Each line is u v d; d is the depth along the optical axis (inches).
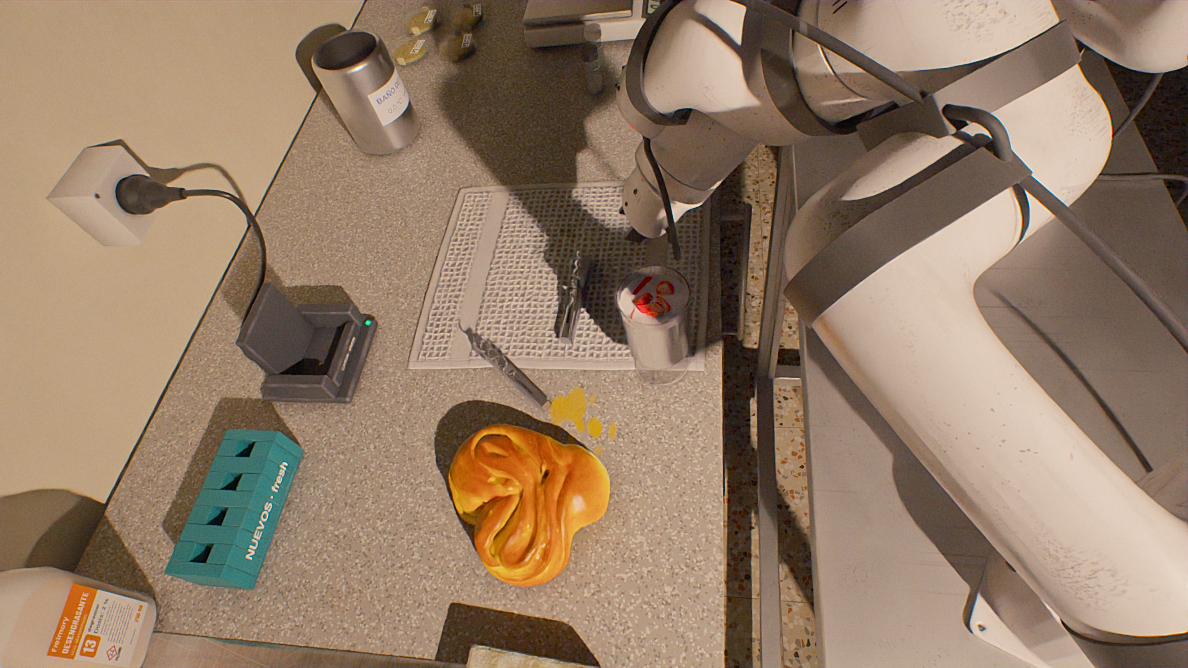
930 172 11.00
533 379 27.27
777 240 43.00
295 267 33.30
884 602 19.65
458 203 33.82
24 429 24.67
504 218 32.66
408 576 23.51
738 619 53.10
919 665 18.62
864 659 18.92
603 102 36.64
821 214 11.41
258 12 37.33
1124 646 9.69
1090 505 9.38
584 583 22.38
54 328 25.79
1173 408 21.41
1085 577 9.71
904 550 20.36
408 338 29.55
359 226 34.23
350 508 25.36
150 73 30.18
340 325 29.61
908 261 10.43
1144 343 22.79
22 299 24.60
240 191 35.91
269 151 38.25
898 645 18.98
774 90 14.83
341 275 32.45
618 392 26.27
